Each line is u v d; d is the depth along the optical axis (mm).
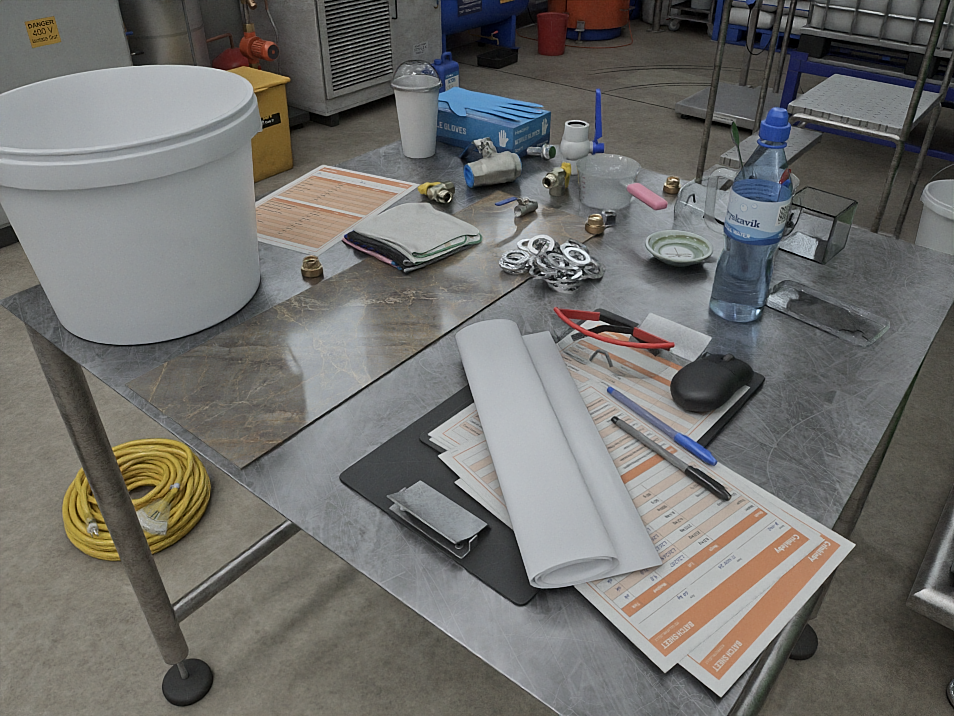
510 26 5667
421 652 1617
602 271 1061
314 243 1145
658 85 5061
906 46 3533
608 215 1186
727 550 656
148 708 1506
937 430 2201
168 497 1839
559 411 803
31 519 1917
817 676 1565
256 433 789
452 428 790
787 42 4676
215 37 4063
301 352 909
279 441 779
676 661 569
